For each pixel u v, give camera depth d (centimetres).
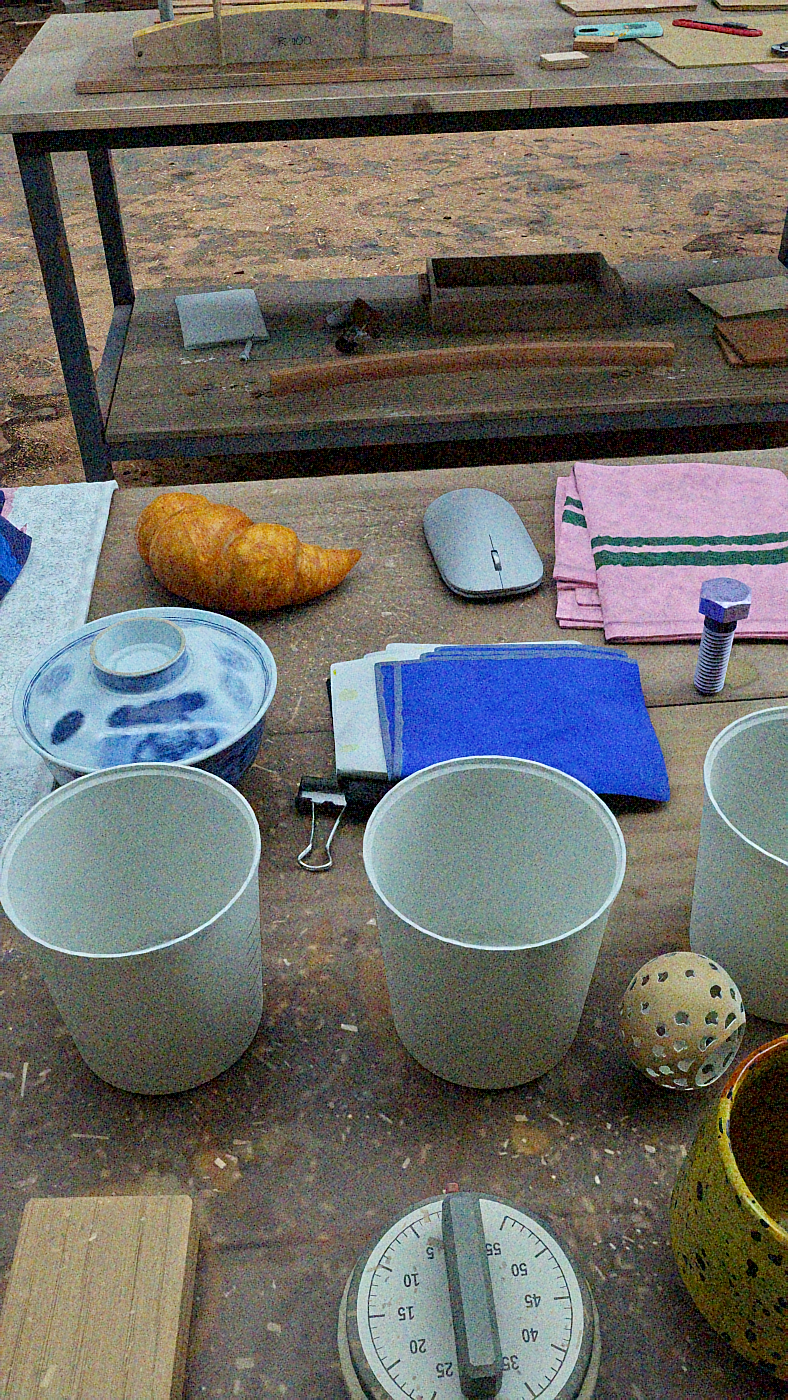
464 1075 42.7
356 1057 44.5
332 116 179.9
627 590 65.7
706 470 73.8
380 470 247.9
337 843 53.0
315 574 65.6
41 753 49.0
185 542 64.0
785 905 40.4
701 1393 35.3
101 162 247.5
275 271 343.0
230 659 52.8
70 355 204.7
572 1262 34.3
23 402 280.2
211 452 219.5
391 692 59.6
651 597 65.4
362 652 63.8
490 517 68.5
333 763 57.1
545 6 230.7
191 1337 36.9
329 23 186.9
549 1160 41.2
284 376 223.7
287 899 50.5
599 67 189.5
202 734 49.6
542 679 59.6
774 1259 30.8
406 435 220.7
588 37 200.3
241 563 63.7
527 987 38.5
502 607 66.7
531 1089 43.3
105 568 70.7
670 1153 41.3
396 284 268.6
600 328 246.6
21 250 362.1
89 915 45.8
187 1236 37.1
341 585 68.8
